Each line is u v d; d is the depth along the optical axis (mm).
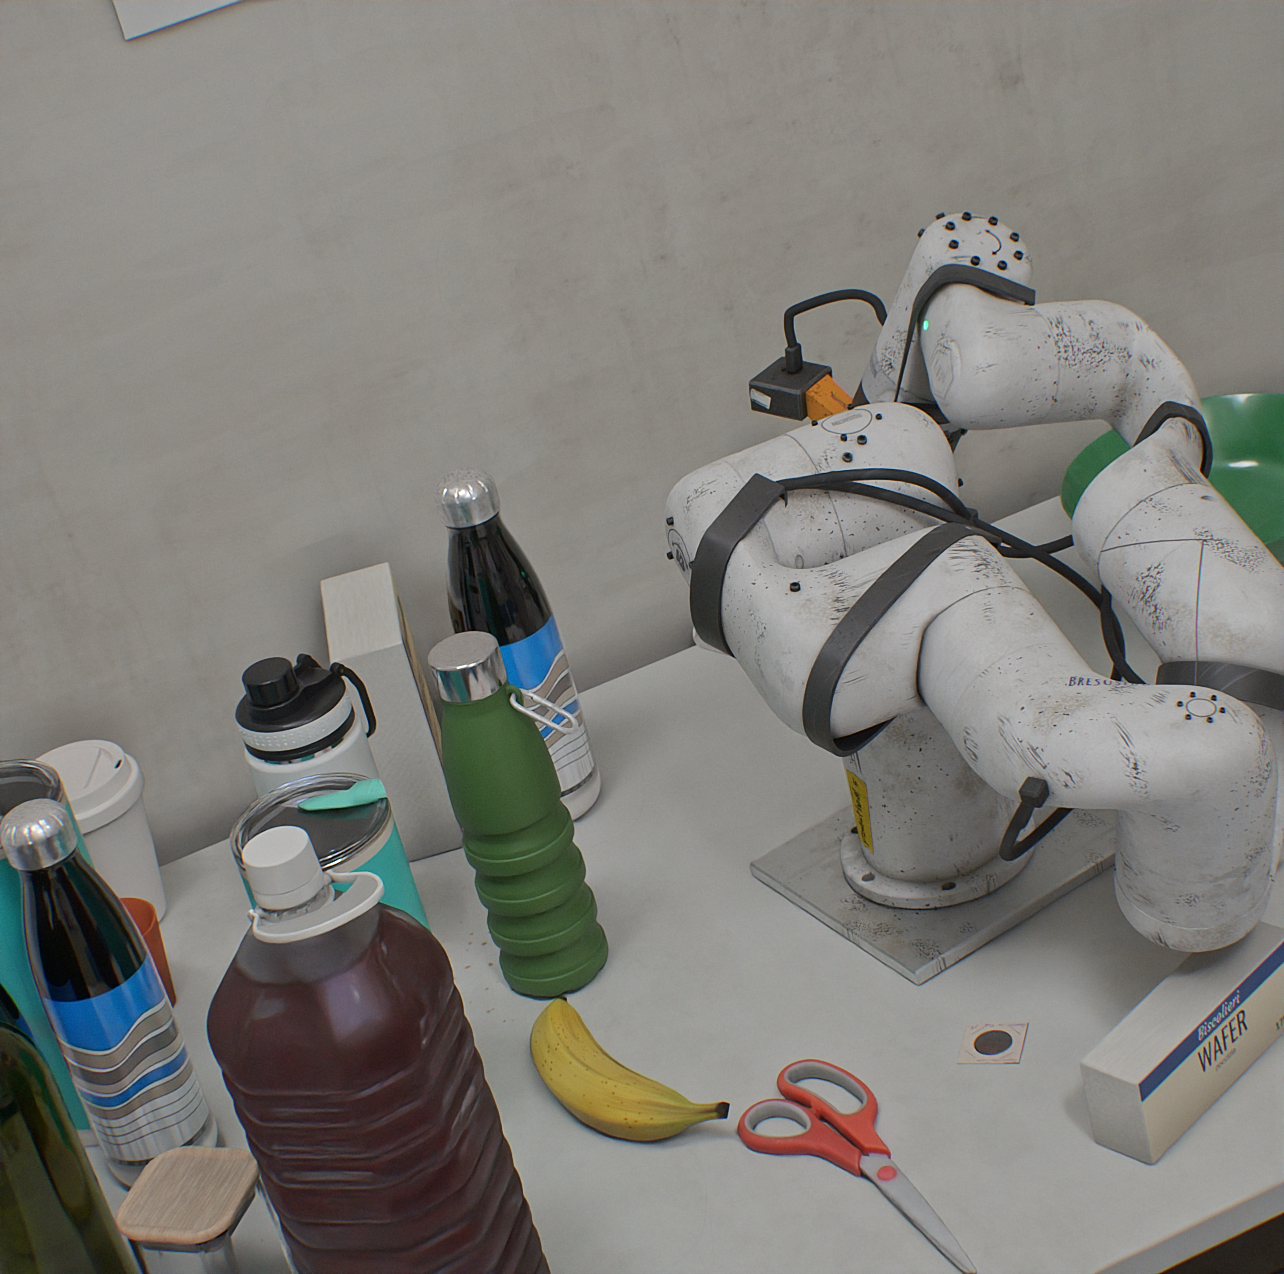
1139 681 1740
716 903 1898
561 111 1996
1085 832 1853
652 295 2079
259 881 1436
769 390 1957
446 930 1941
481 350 2046
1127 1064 1580
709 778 2026
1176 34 2155
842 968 1809
